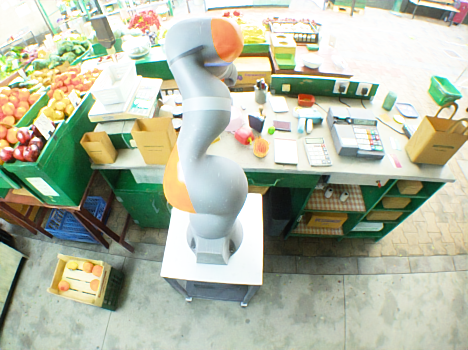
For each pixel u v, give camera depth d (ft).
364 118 2.976
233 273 2.796
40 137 3.575
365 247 4.664
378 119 3.243
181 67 1.862
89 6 18.094
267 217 5.593
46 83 6.026
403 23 10.870
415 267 3.942
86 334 5.122
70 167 3.735
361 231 4.561
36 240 7.090
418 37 9.473
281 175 3.313
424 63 7.887
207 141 1.959
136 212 5.441
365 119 2.966
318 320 4.154
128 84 4.090
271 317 4.488
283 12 13.705
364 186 3.822
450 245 3.803
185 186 1.997
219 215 2.180
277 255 5.220
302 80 3.713
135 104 3.786
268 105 3.991
